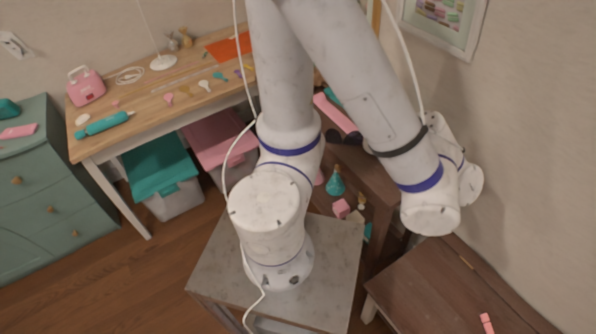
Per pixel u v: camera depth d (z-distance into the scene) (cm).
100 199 175.2
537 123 75.6
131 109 143.0
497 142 90.4
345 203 159.1
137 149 191.2
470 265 113.8
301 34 38.0
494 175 96.7
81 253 178.7
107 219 176.7
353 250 86.9
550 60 65.7
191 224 188.5
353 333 143.0
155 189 169.1
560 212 79.5
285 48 53.8
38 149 129.0
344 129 118.1
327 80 42.6
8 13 131.6
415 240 156.0
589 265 80.1
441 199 52.2
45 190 142.4
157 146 191.7
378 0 102.4
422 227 56.2
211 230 184.8
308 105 66.1
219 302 83.2
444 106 102.3
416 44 100.4
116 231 188.4
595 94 62.2
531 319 98.0
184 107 140.8
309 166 76.3
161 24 171.0
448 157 58.8
